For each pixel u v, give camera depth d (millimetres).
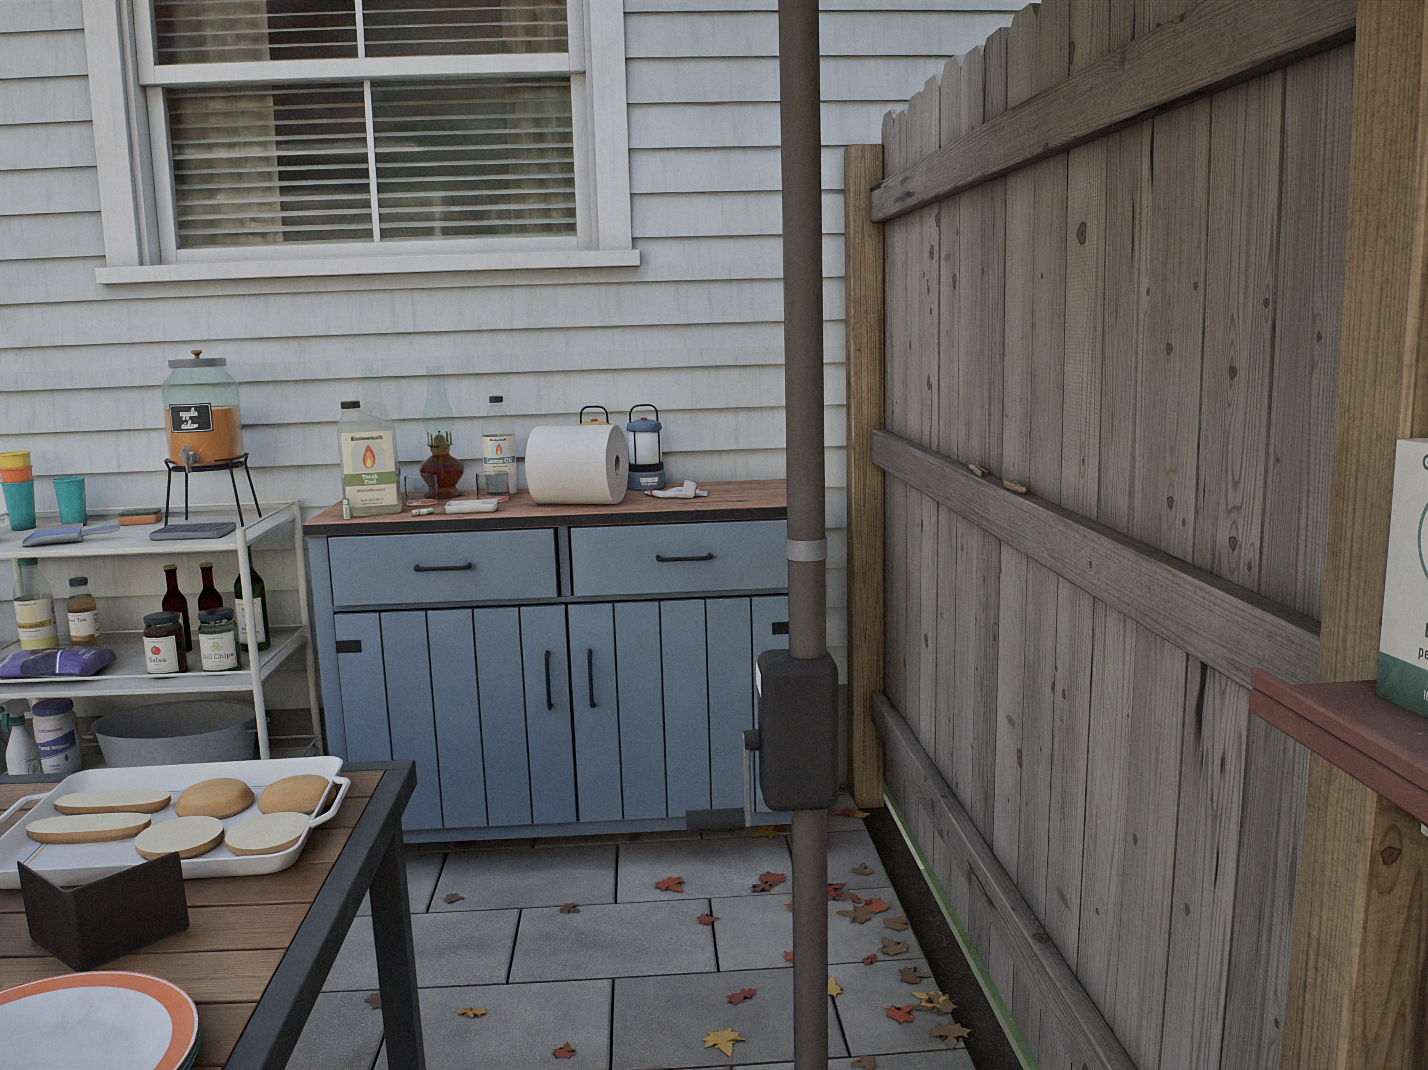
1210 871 1299
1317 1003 934
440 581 2604
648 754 2714
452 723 2667
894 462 2716
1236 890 1245
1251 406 1178
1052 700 1808
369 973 2336
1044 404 1795
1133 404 1470
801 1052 1202
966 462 2248
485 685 2656
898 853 2895
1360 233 844
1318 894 931
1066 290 1681
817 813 1148
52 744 2879
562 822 2731
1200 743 1317
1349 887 887
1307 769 1094
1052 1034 1849
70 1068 895
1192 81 1191
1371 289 835
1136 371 1456
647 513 2612
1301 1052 959
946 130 2285
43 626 2842
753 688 2705
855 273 2901
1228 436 1228
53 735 2877
